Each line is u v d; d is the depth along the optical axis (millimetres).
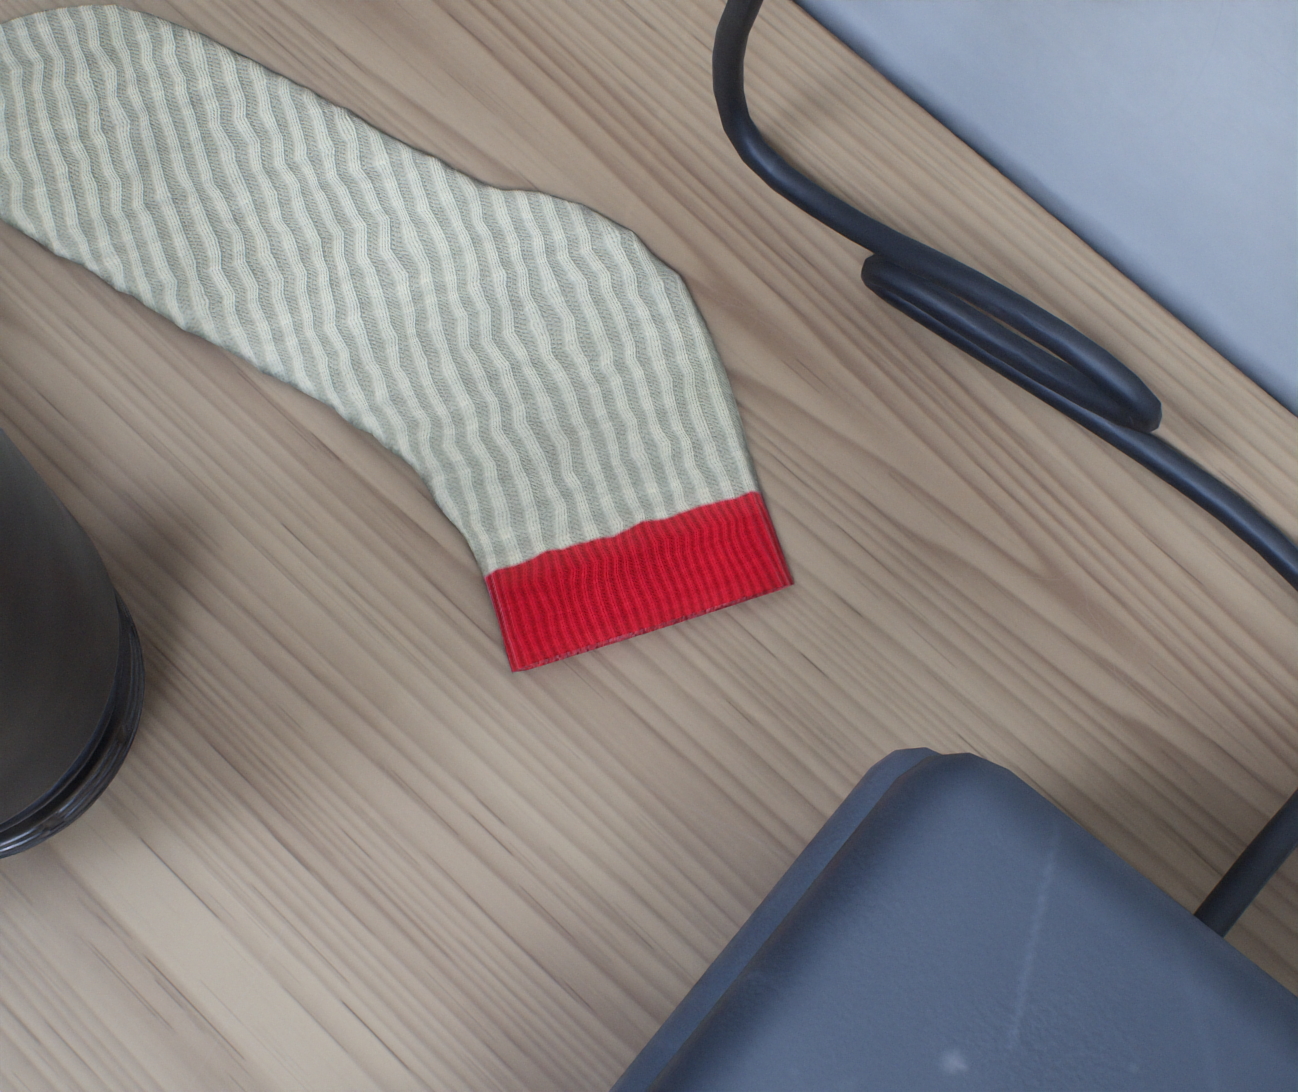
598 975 403
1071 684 423
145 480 432
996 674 424
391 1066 397
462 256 445
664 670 422
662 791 414
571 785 414
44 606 314
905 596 428
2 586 294
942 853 286
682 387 436
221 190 448
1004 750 419
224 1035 398
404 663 421
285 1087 395
